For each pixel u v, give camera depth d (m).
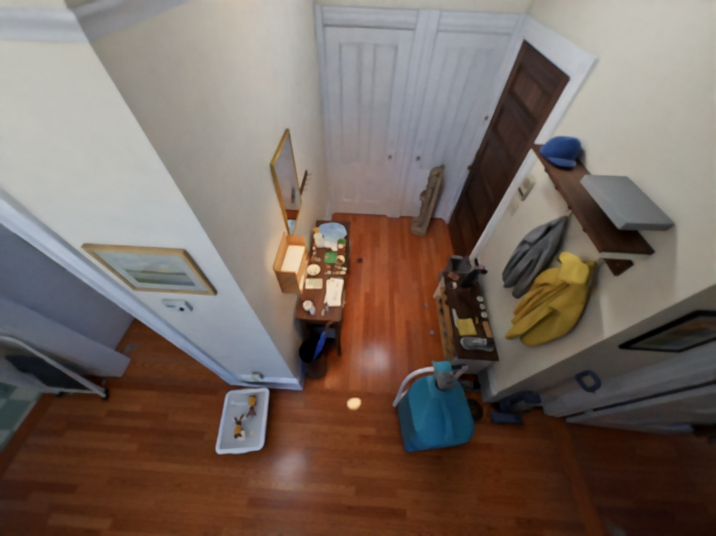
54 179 0.704
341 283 2.158
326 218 3.460
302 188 2.039
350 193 3.607
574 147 1.414
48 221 0.838
